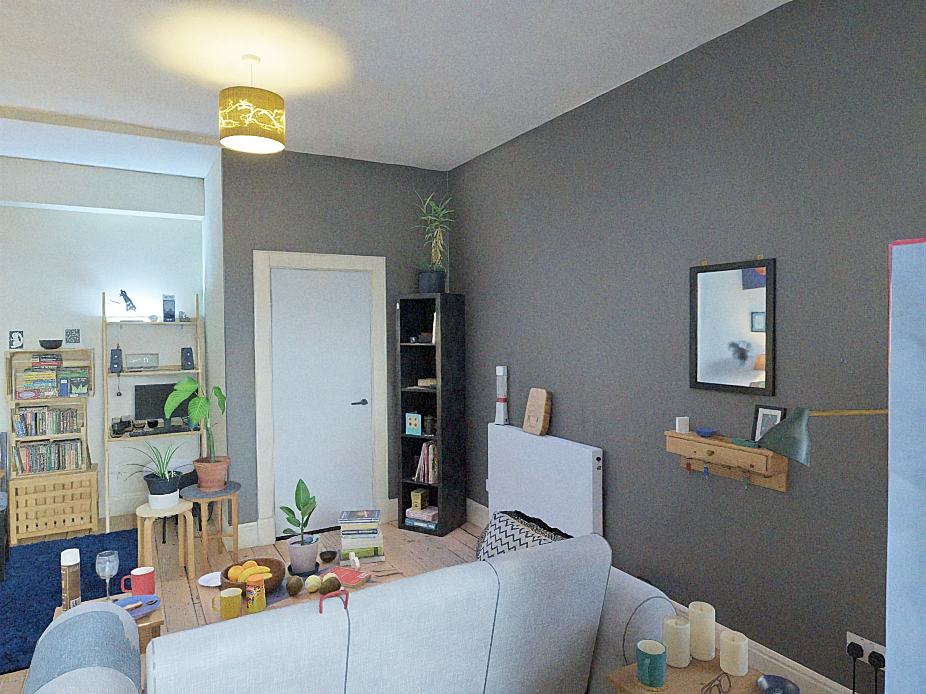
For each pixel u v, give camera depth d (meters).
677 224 2.892
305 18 2.454
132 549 4.093
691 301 2.804
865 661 2.180
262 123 2.711
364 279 4.596
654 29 2.596
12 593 3.442
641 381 3.117
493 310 4.363
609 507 3.345
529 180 3.942
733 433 2.648
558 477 3.565
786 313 2.423
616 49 2.784
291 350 4.327
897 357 0.611
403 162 4.659
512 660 1.747
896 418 0.613
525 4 2.363
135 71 2.967
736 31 2.593
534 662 1.798
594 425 3.439
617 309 3.258
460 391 4.564
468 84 3.157
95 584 3.557
